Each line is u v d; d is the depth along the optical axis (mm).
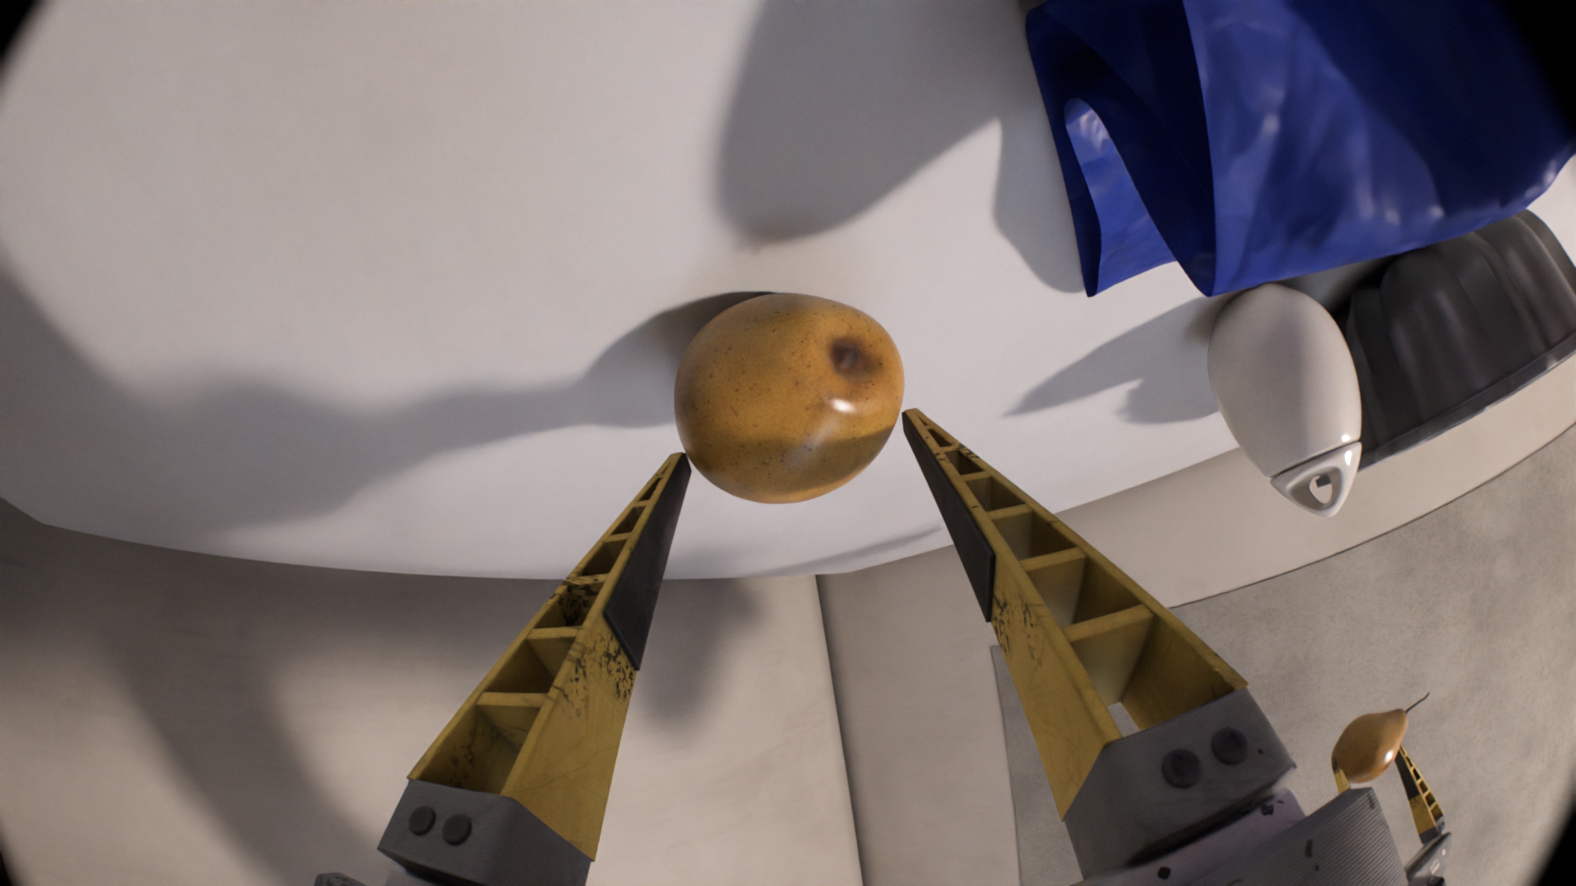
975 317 168
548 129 79
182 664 292
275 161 59
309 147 60
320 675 429
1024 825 675
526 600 670
